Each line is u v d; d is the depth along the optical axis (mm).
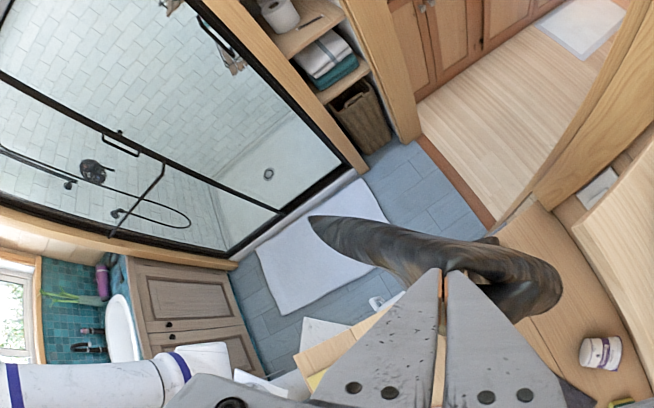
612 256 109
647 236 98
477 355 63
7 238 767
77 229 885
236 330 1494
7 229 741
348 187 1635
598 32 1160
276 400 52
